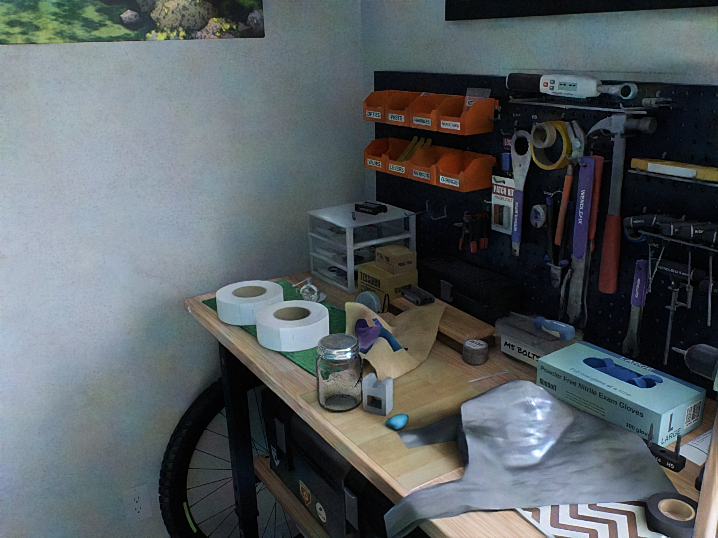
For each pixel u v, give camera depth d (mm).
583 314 1307
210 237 1837
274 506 2204
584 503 924
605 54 1263
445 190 1694
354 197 2055
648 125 1144
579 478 966
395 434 1107
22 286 1612
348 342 1165
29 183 1562
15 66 1485
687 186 1148
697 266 1159
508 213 1475
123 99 1624
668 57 1160
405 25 1746
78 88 1564
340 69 1915
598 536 867
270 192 1899
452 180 1522
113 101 1613
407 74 1731
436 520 909
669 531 859
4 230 1559
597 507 920
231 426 1825
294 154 1908
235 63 1748
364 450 1066
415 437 1093
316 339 1418
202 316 1611
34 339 1659
